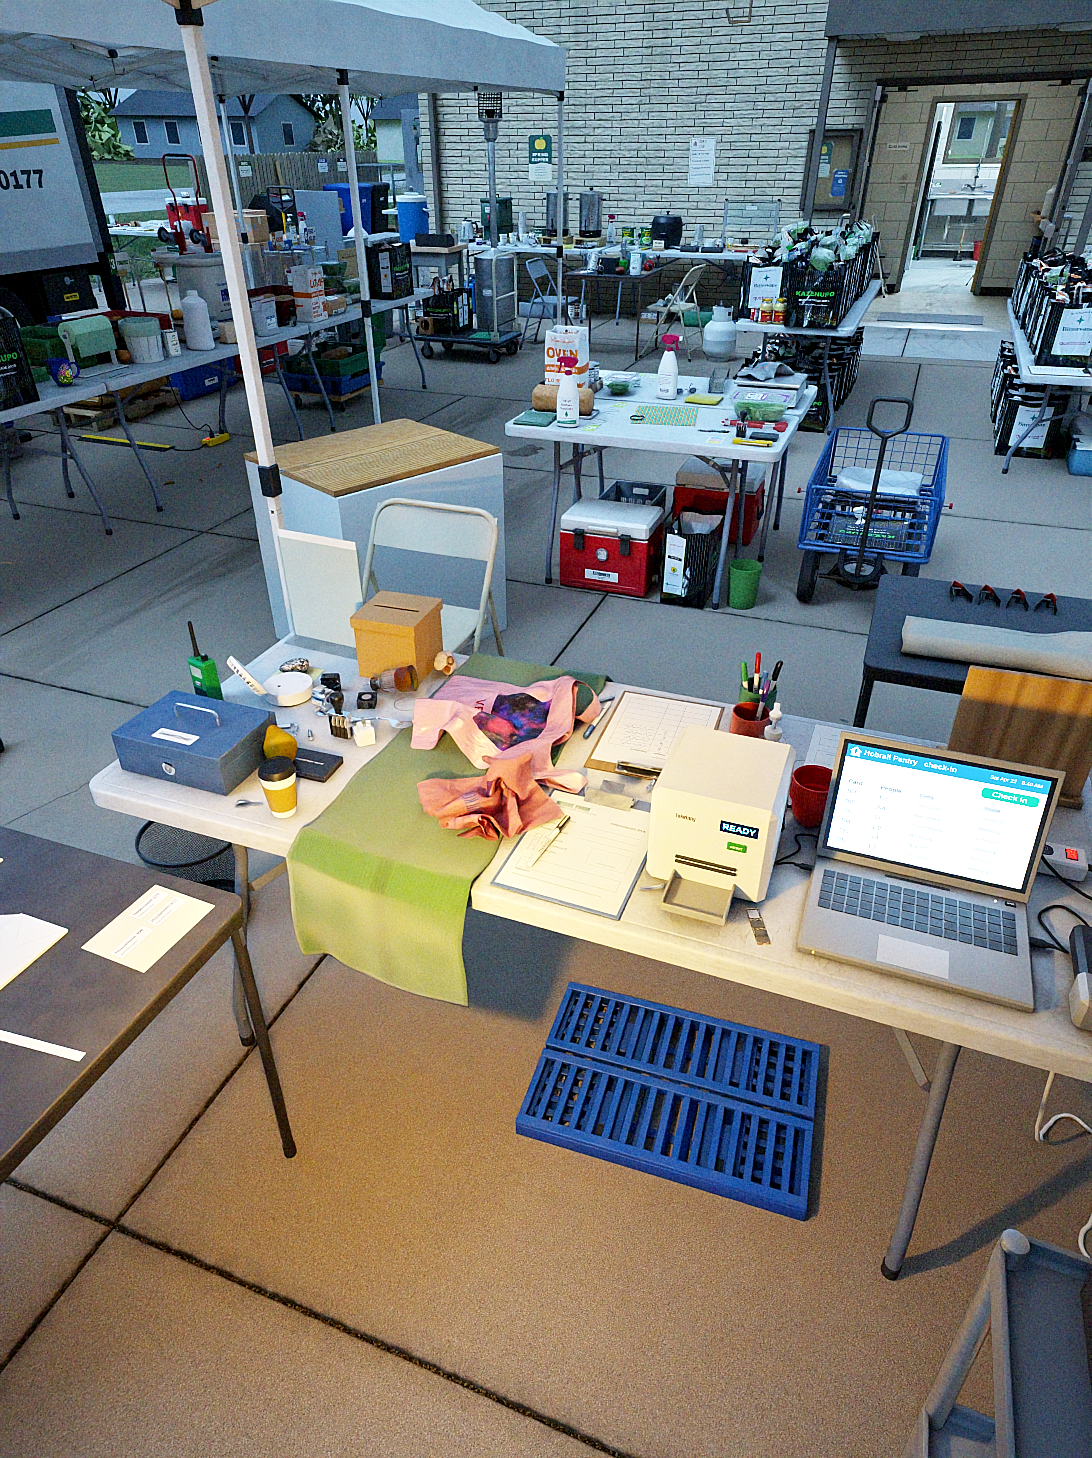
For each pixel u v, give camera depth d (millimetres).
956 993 1356
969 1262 1762
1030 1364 856
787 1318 1678
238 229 10753
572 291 11183
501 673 2157
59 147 7727
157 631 4001
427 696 2079
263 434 2425
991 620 2460
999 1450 805
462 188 11053
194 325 5341
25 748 3238
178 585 4411
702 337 8978
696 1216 1831
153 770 1803
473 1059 2139
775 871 1579
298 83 7467
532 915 1518
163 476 5822
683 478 4755
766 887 1491
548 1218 1828
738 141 9829
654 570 4359
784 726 1968
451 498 3504
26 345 4807
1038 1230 1813
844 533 3861
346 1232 1808
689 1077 2043
